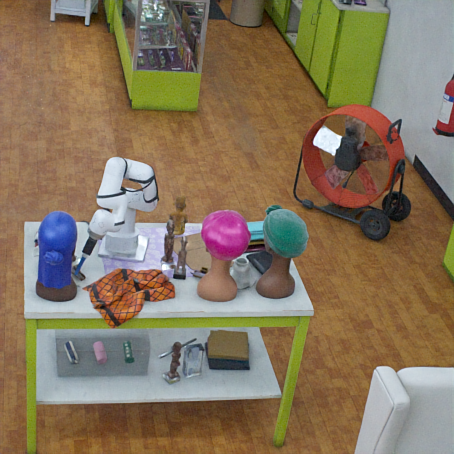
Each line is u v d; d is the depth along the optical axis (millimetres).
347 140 5966
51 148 6608
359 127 6051
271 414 4479
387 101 7649
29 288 3755
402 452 3325
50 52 8235
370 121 5897
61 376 4080
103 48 8480
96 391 4027
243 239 3662
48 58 8104
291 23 9177
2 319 4838
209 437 4284
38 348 4225
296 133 7375
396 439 3223
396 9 7459
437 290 5639
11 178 6156
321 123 6042
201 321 3828
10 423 4180
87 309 3687
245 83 8162
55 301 3700
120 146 6774
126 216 3987
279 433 4242
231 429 4351
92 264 3968
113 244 4034
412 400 3241
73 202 5988
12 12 9067
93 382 4076
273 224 3776
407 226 6290
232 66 8487
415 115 7098
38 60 8035
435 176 6746
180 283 3932
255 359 4370
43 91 7465
